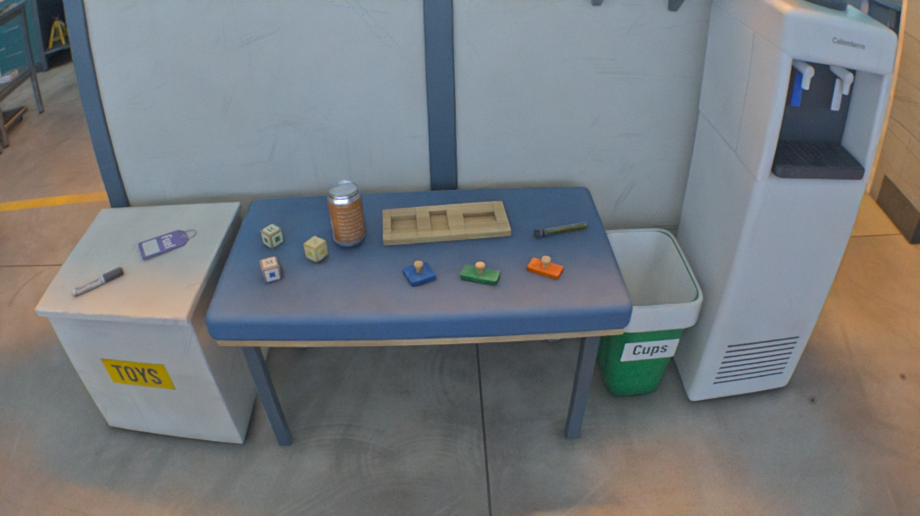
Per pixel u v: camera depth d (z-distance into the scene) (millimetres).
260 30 1215
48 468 1182
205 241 1240
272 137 1370
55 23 4079
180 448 1300
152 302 1078
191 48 1223
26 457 1194
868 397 1328
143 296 1092
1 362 1470
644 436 1331
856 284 1723
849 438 1230
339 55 1264
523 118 1369
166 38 1201
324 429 1374
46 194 2347
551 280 1119
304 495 1219
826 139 1082
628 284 1525
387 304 1075
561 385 1477
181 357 1141
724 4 1060
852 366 1432
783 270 1144
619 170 1455
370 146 1398
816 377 1419
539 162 1437
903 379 1353
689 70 1300
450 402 1444
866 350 1474
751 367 1321
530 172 1452
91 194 2314
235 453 1302
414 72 1296
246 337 1070
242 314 1056
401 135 1384
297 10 1196
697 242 1334
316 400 1447
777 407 1355
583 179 1468
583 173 1458
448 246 1209
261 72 1274
